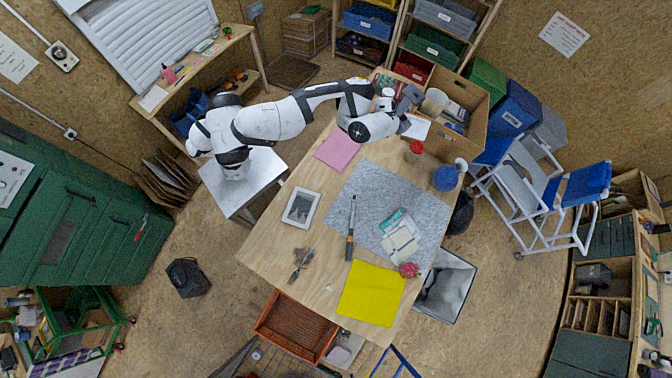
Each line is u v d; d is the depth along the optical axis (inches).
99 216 35.89
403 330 59.87
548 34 43.39
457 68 73.18
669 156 32.37
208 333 56.70
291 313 55.08
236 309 60.52
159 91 46.73
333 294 32.57
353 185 38.93
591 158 63.24
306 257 34.22
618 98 38.46
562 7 33.58
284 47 101.10
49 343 21.34
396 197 38.40
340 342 52.86
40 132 24.80
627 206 47.02
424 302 61.09
